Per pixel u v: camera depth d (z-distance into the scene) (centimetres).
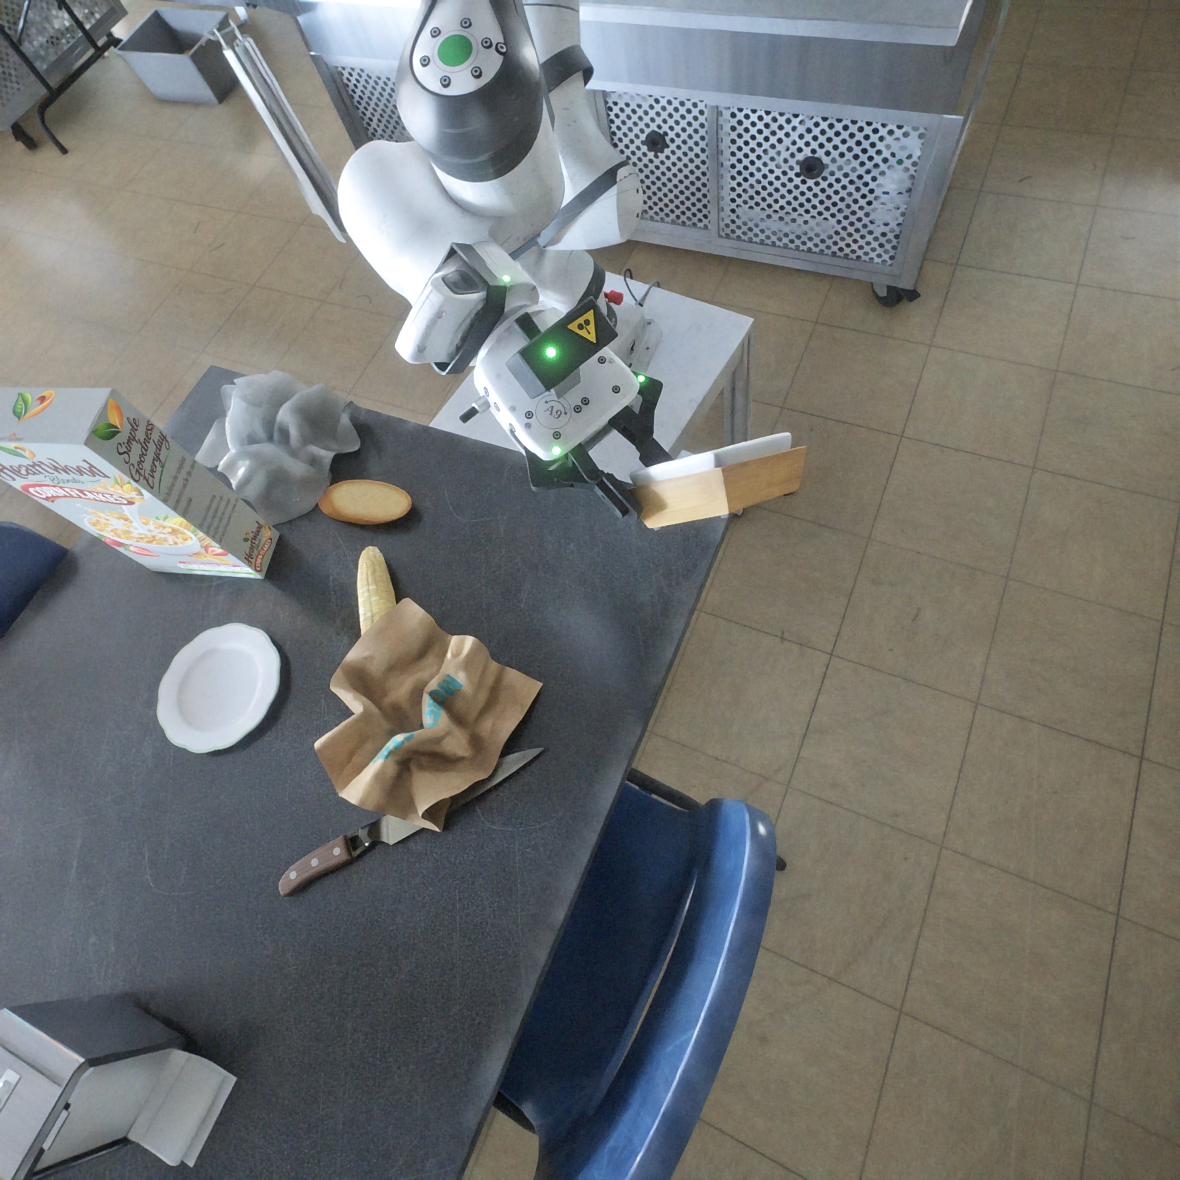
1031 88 222.4
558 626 89.4
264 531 99.1
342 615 95.1
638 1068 72.6
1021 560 159.2
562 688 85.9
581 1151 71.5
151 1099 72.3
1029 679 148.2
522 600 91.7
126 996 78.8
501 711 85.1
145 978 79.3
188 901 82.1
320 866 79.8
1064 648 149.7
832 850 140.6
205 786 87.8
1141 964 125.1
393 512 98.3
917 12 107.9
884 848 139.3
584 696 85.0
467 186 53.4
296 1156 69.8
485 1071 70.3
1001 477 168.4
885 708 150.5
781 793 146.7
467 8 47.4
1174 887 129.0
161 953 80.1
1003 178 208.4
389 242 55.9
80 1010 71.7
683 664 161.6
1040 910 130.8
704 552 90.5
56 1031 66.2
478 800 81.8
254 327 233.0
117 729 93.2
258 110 197.5
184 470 84.4
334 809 84.0
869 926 134.1
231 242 254.4
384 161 56.4
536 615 90.5
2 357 247.6
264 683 91.0
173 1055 73.8
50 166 295.7
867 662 155.2
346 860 79.9
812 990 131.2
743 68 150.1
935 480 170.9
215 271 248.8
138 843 86.1
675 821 101.3
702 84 156.6
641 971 93.2
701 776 150.7
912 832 139.7
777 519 173.2
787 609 163.2
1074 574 156.0
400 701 85.8
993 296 191.0
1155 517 158.4
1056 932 129.0
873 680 153.3
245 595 98.9
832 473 176.1
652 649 86.2
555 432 54.7
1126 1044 120.8
